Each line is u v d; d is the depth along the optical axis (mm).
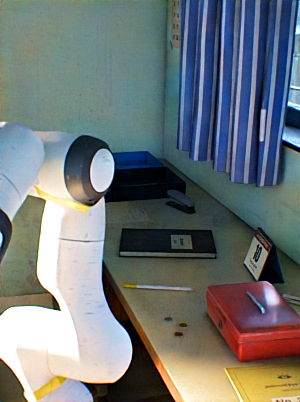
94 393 2489
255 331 1454
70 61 2997
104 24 2991
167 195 2620
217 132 2150
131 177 2825
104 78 3064
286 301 1598
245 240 2196
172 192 2503
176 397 1374
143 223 2336
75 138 1042
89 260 1132
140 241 2115
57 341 1126
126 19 3013
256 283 1679
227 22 2031
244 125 1992
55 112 3046
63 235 1117
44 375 1162
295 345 1487
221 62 2078
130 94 3122
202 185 2771
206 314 1690
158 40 3084
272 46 1882
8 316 1181
